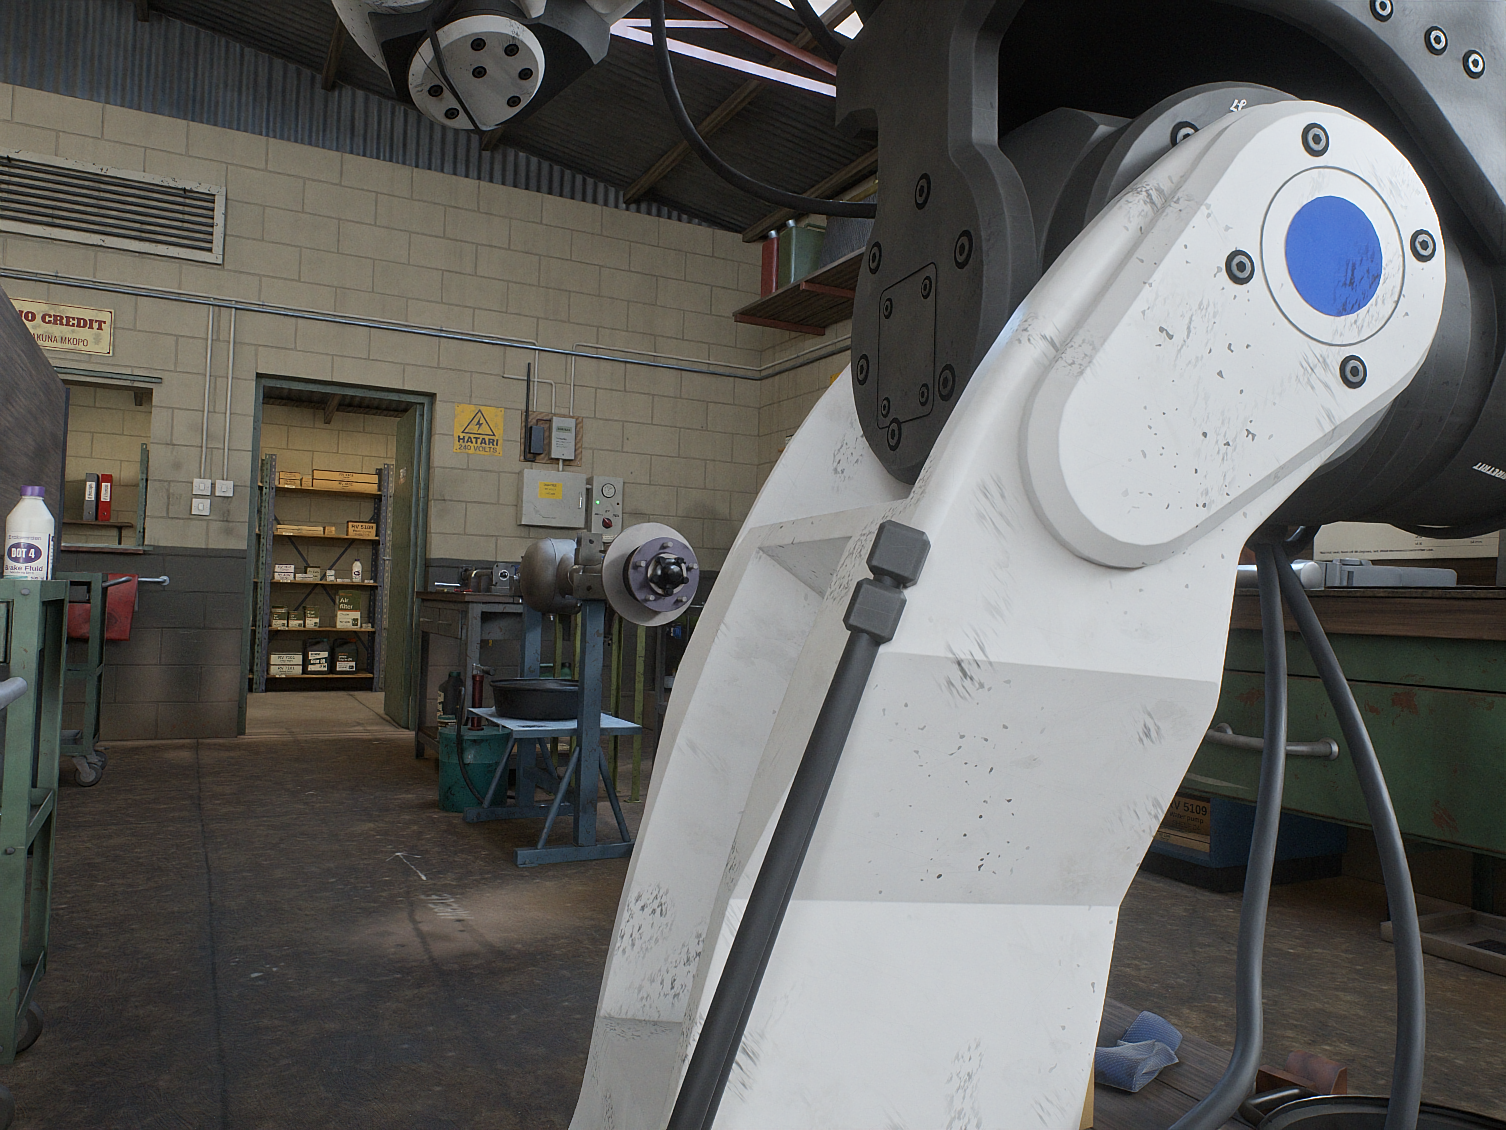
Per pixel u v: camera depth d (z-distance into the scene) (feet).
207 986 7.578
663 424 23.893
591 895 10.193
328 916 9.278
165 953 8.222
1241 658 3.479
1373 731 3.059
